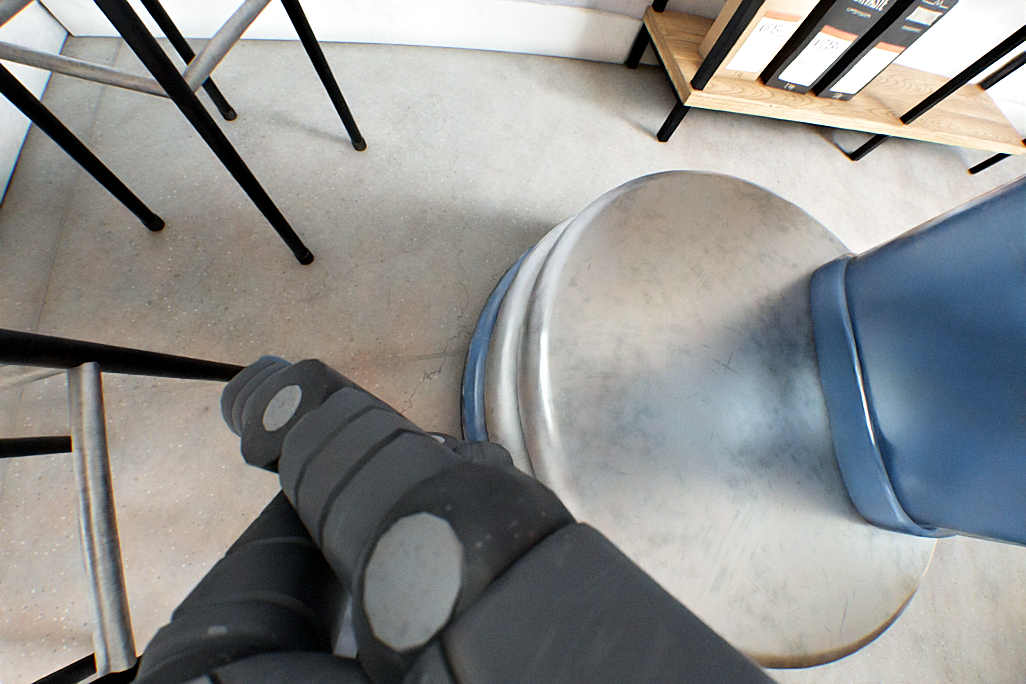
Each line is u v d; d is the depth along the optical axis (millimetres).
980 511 208
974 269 220
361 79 669
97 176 392
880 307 279
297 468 51
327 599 51
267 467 56
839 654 245
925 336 244
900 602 265
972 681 544
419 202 606
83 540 177
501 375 327
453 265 582
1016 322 196
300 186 569
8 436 381
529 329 285
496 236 616
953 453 220
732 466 271
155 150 535
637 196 338
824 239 384
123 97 552
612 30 769
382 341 521
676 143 802
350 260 548
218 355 465
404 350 524
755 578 247
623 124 783
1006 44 642
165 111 560
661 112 829
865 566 268
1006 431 195
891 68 937
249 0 325
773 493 271
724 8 623
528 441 276
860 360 290
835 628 247
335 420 55
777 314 331
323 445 52
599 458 251
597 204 329
